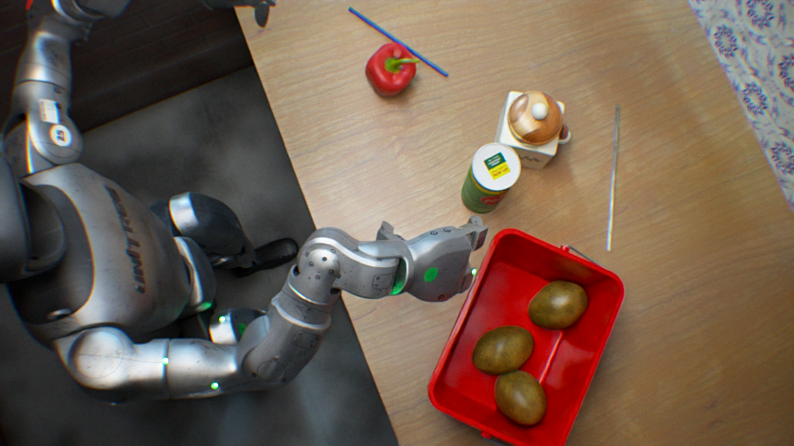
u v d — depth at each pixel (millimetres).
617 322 986
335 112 1043
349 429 1719
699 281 995
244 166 1837
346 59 1058
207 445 1713
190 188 1828
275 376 679
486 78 1051
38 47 730
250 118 1860
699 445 955
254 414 1726
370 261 628
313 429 1719
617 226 1010
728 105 1042
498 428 828
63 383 1740
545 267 932
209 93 1873
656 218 1012
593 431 960
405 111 1043
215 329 1063
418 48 1060
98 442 1714
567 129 943
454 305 992
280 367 674
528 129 904
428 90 1048
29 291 636
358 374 1742
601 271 844
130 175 1835
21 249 501
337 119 1041
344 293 996
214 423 1722
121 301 684
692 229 1009
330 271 633
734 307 988
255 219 1812
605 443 957
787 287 993
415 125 1039
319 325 667
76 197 682
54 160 697
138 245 736
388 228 750
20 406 1730
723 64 1049
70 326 650
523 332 927
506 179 843
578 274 894
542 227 1011
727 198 1017
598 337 842
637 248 1005
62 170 689
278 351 665
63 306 647
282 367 675
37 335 657
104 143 1851
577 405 817
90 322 656
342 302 1773
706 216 1012
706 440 956
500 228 1011
